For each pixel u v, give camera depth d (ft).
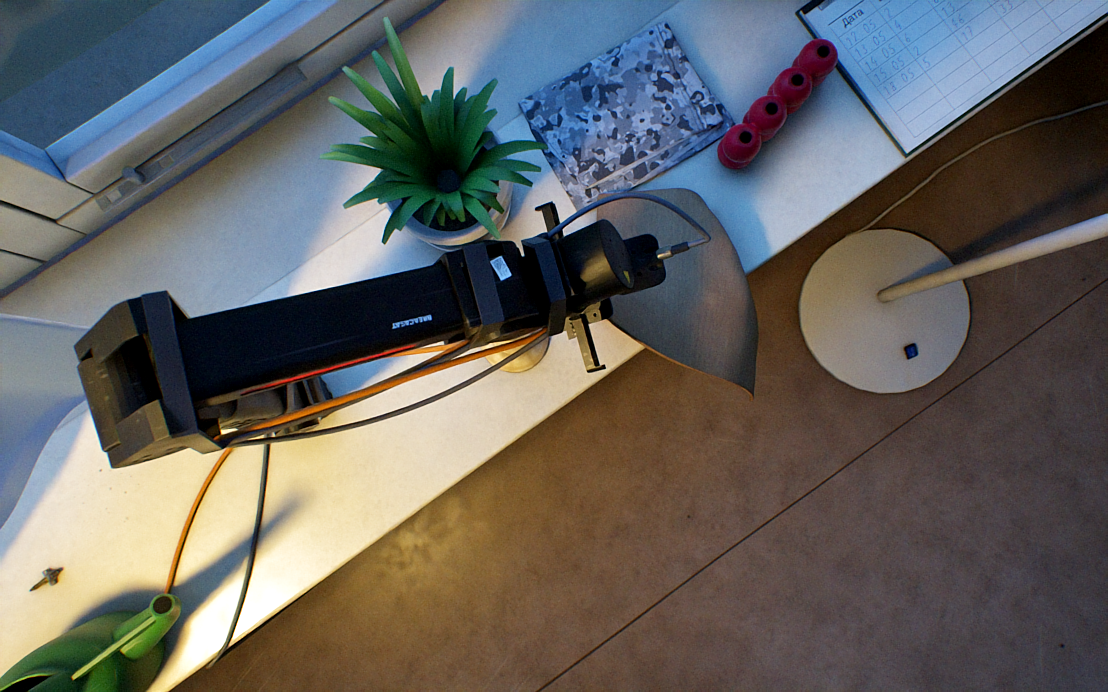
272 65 2.781
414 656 5.359
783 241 2.977
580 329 2.433
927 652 5.343
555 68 3.035
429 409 2.935
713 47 3.037
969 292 5.530
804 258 5.555
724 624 5.363
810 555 5.396
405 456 2.922
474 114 2.412
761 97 2.830
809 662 5.342
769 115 2.799
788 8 3.047
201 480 2.920
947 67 2.994
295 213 2.997
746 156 2.817
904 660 5.340
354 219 2.994
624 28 3.046
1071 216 5.567
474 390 2.939
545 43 3.043
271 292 2.972
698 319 2.767
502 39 3.045
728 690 5.330
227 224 2.995
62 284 2.980
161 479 2.921
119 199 2.772
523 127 3.017
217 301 2.972
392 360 2.950
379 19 2.922
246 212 2.998
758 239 2.978
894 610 5.365
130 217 2.999
